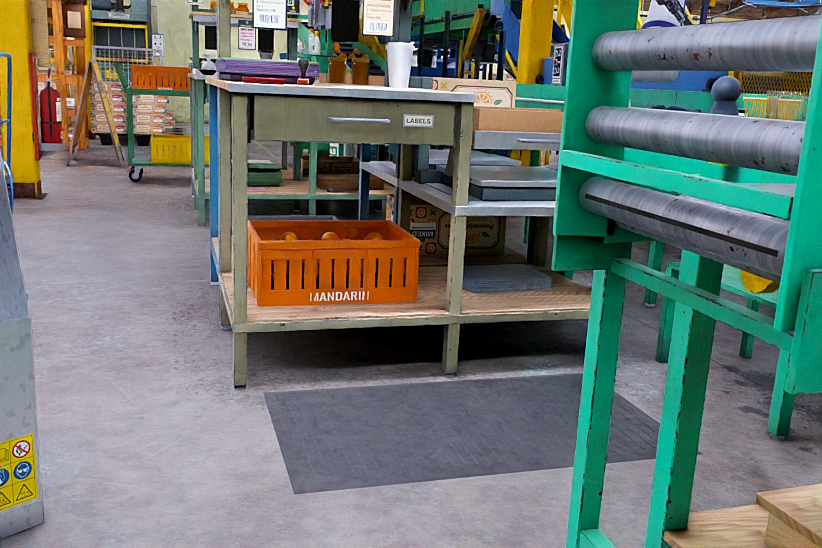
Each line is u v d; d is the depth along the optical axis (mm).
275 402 2256
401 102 2284
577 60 1054
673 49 877
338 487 1813
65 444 1956
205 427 2087
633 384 2546
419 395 2355
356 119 2223
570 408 2315
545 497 1818
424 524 1683
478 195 2548
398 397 2332
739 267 877
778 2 15167
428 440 2063
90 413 2137
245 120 2172
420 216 3230
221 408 2210
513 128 2540
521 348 2841
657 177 868
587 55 1056
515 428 2162
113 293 3271
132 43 12517
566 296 2742
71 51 12293
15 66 5223
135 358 2555
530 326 3106
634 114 965
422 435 2089
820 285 684
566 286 2880
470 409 2272
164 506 1702
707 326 1220
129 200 5552
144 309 3076
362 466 1908
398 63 2658
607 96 1078
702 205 862
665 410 1277
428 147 2890
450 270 2456
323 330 2931
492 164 3184
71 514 1654
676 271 2688
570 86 1060
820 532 1134
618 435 2148
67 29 8566
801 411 2394
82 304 3100
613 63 1006
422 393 2369
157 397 2262
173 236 4437
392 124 2292
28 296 3170
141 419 2116
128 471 1841
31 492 1583
